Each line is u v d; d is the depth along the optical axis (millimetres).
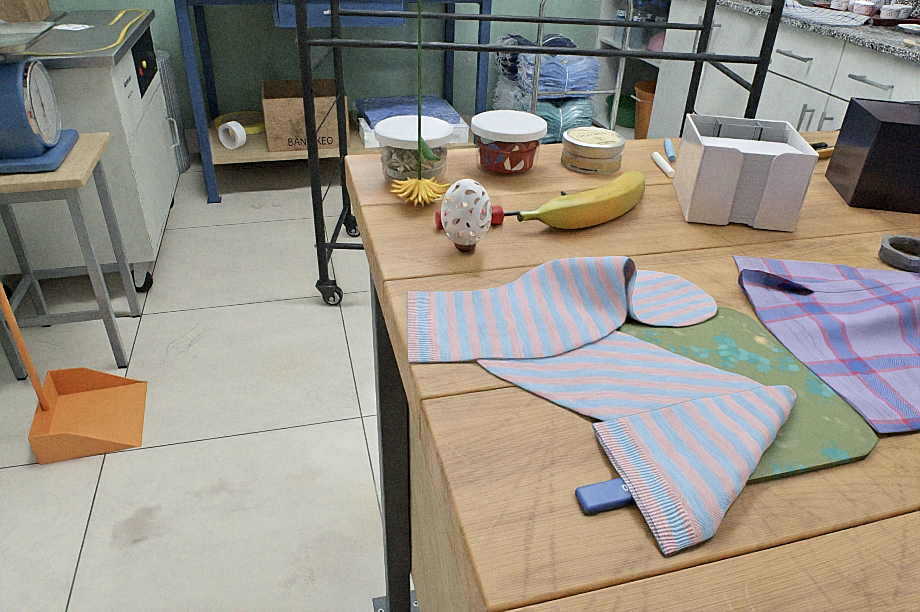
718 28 2408
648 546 325
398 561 1101
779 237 631
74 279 2156
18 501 1380
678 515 331
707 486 340
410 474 992
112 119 1771
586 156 749
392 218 636
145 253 1994
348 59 3145
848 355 465
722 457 358
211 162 2618
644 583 308
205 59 2935
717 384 425
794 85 2077
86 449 1489
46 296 2063
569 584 306
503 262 569
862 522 343
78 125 1756
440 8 3128
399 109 2926
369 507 1409
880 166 675
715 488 339
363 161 763
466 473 363
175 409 1645
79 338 1882
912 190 681
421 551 968
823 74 1957
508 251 586
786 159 604
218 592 1224
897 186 682
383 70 3215
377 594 1235
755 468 355
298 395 1709
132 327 1938
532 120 741
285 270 2253
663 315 492
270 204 2707
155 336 1904
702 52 2106
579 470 367
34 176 1461
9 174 1468
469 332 471
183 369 1781
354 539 1338
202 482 1449
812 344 472
